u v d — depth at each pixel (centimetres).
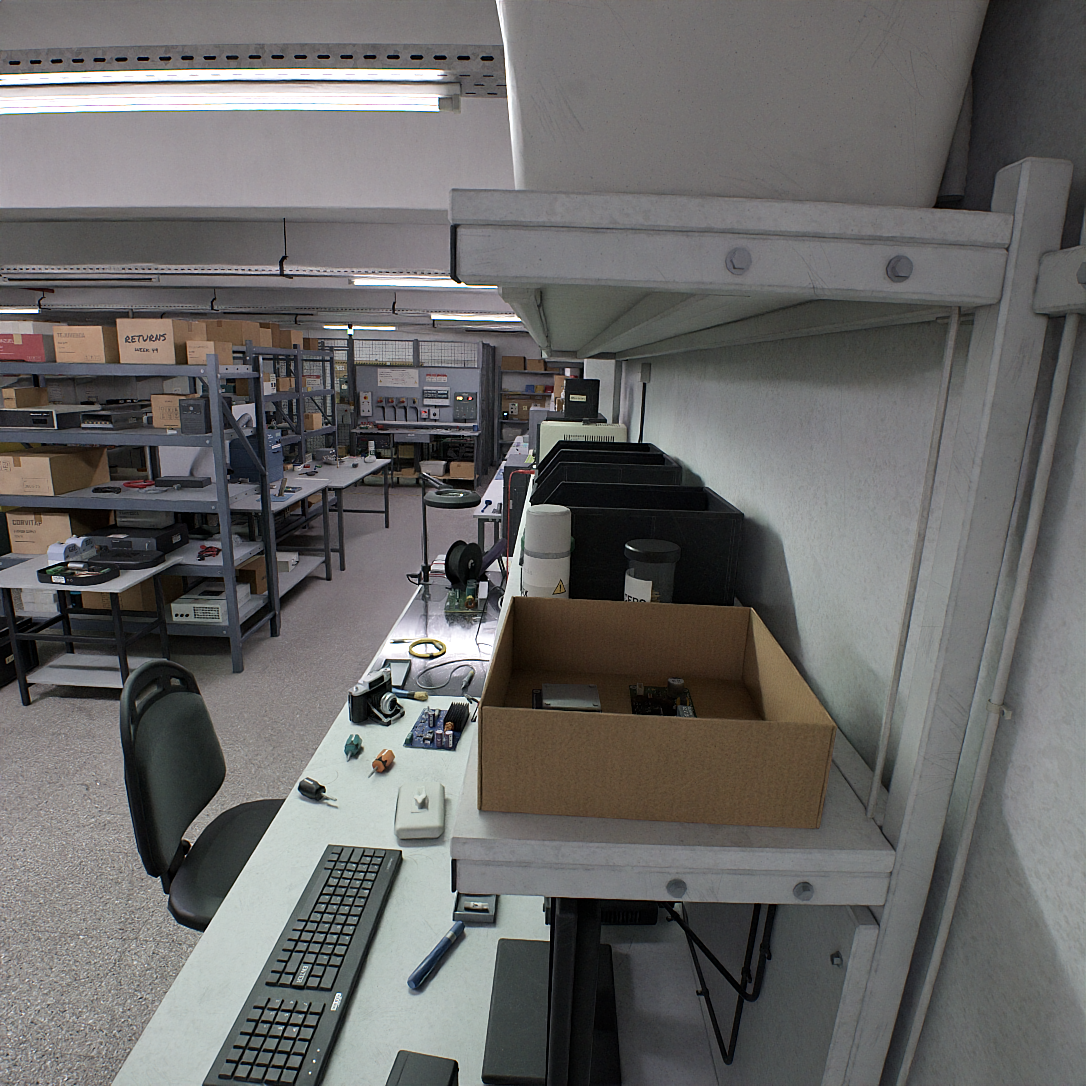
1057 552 38.9
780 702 58.7
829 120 39.0
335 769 144.1
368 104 149.0
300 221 637.0
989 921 43.2
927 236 36.6
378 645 454.1
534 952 98.0
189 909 147.1
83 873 240.8
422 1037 85.9
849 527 67.4
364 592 558.2
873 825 49.3
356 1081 79.8
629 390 271.4
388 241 642.2
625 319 87.9
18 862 243.8
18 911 221.5
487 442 1168.7
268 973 92.3
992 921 42.9
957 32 37.2
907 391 56.8
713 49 37.9
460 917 104.7
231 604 395.2
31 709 352.8
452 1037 86.1
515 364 1206.1
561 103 39.2
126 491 403.6
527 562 76.1
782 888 47.3
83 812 274.1
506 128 302.0
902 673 56.1
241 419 525.1
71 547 364.3
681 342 136.5
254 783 299.8
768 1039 64.9
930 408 53.2
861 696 63.3
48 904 225.5
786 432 86.8
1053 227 36.3
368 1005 90.1
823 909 54.2
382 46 140.3
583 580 92.1
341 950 96.3
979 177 47.0
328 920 101.6
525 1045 83.8
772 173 40.1
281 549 610.8
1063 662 38.1
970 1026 44.2
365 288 653.5
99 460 422.3
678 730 47.4
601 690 68.7
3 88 148.2
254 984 90.6
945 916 45.7
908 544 56.0
